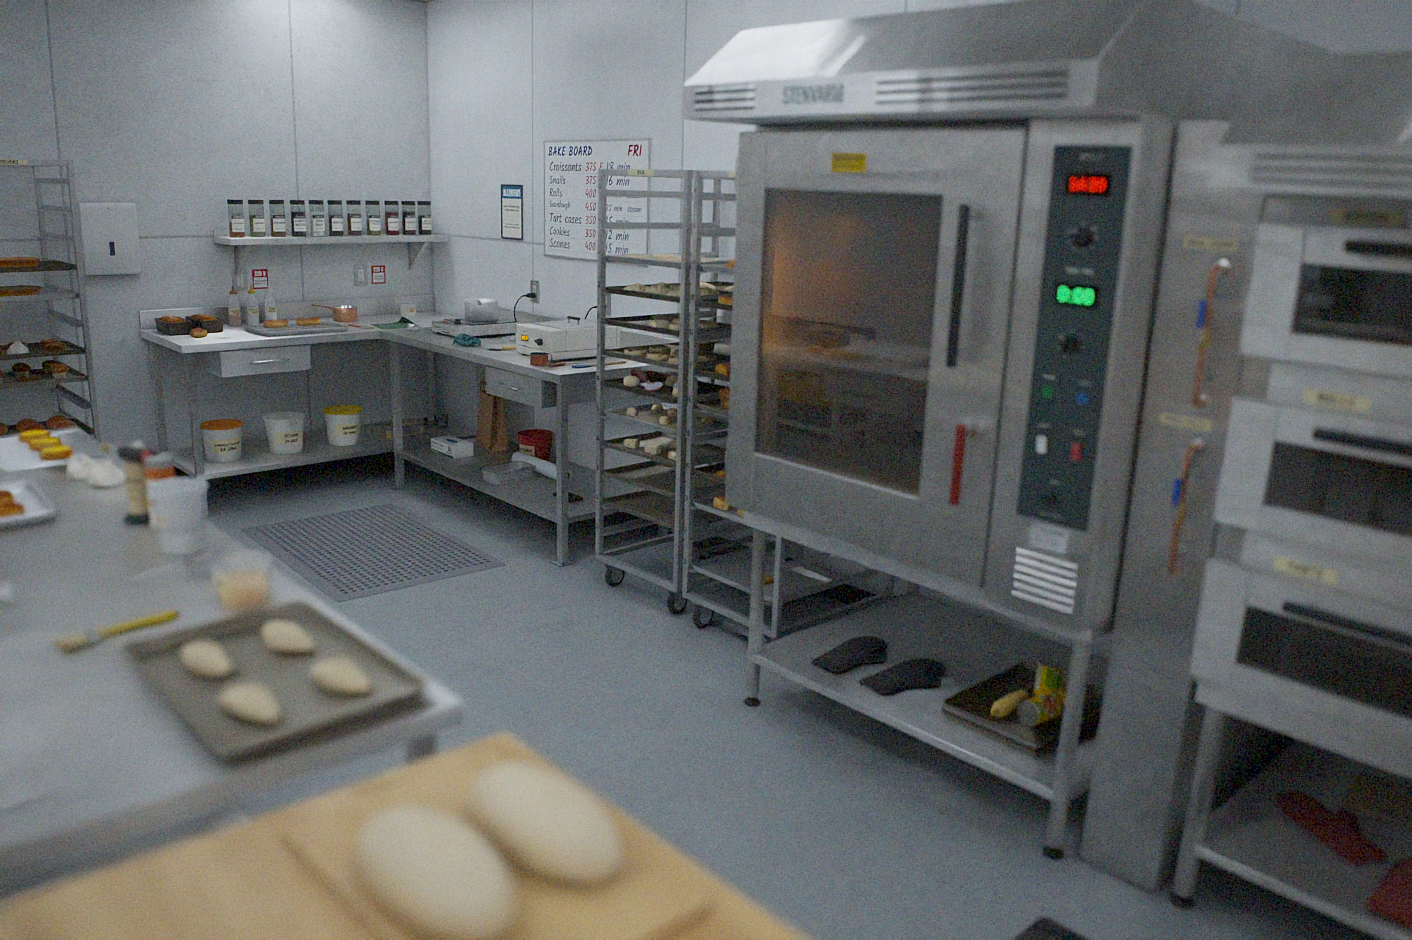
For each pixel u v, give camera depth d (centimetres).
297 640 179.4
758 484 329.9
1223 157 199.0
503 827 123.7
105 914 113.8
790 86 268.0
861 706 325.7
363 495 589.5
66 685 165.3
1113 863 274.8
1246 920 258.2
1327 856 254.1
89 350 488.7
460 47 613.8
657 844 131.2
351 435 606.2
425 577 467.6
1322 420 216.5
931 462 280.8
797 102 267.0
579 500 514.8
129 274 556.6
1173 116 234.9
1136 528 257.2
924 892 267.3
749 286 320.1
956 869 277.0
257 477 617.7
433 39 634.2
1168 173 238.6
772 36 293.0
